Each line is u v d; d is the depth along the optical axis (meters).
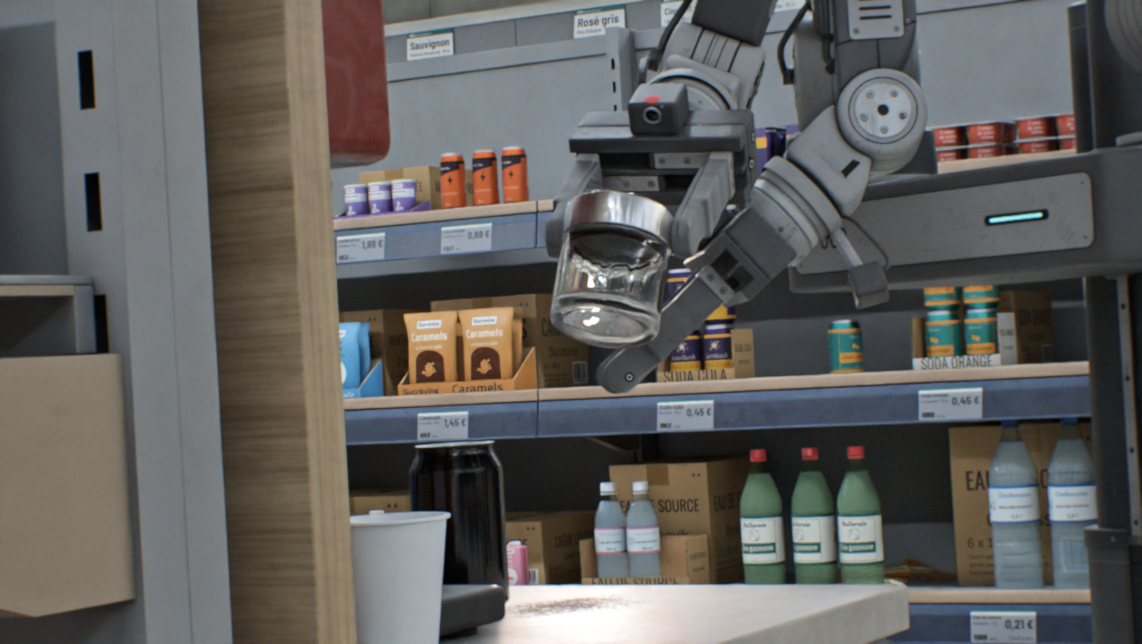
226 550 1.002
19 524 0.897
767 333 4.999
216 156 1.073
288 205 1.054
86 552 0.930
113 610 0.961
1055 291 4.692
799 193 1.644
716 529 4.695
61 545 0.917
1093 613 2.008
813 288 1.903
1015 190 1.702
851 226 1.857
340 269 5.531
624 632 1.484
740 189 1.474
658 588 1.747
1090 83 1.900
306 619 1.053
